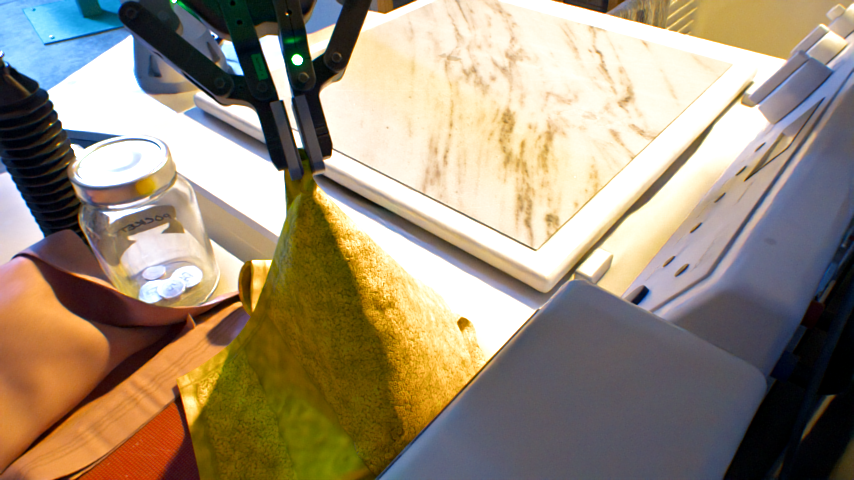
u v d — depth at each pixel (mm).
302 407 353
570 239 506
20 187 455
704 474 194
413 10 904
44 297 386
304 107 291
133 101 944
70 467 345
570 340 235
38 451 353
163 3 282
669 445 201
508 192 555
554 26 852
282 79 734
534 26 853
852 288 385
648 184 577
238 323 429
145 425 373
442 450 200
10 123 415
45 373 374
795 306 249
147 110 922
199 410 374
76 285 422
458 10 902
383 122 653
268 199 589
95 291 430
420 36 830
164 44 276
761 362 269
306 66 290
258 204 583
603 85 714
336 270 306
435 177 574
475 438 203
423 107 678
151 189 406
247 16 279
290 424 352
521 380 221
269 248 562
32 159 437
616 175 576
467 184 565
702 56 773
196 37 949
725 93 700
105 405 379
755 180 385
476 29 846
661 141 622
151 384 392
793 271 263
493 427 206
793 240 279
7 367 363
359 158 600
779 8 1337
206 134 683
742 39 1416
